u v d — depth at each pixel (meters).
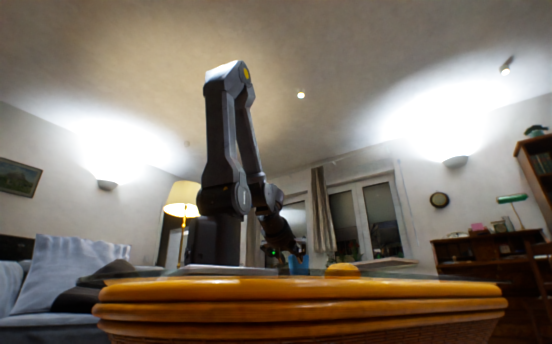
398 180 3.795
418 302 0.402
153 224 4.486
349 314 0.328
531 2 2.179
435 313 0.436
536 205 2.885
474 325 0.510
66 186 3.543
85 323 1.101
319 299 0.327
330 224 3.962
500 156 3.216
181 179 5.228
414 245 3.407
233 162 0.481
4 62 2.673
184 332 0.306
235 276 0.394
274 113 3.476
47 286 1.287
